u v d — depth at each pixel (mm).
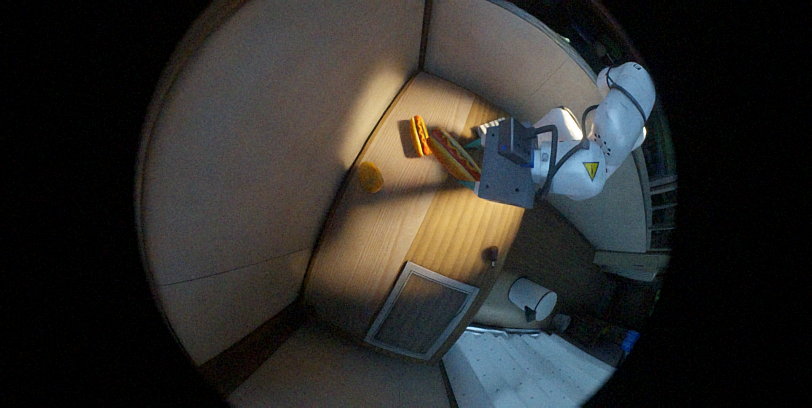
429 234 497
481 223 503
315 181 364
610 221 554
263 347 194
